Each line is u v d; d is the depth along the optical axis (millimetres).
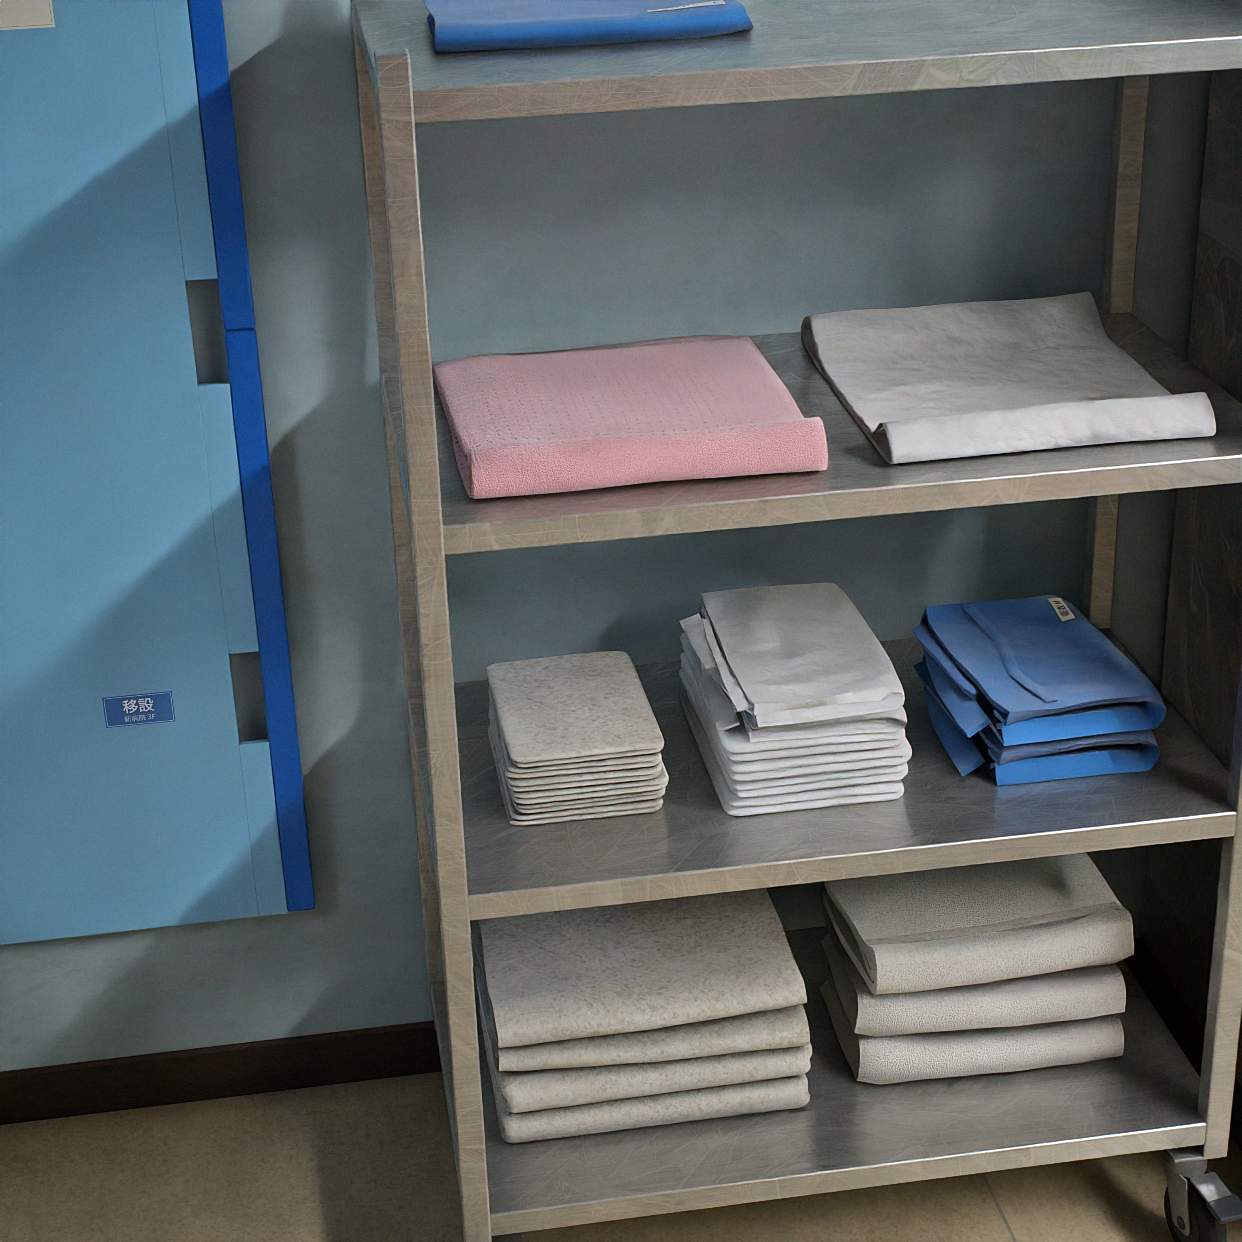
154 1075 2912
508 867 2309
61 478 2528
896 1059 2589
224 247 2448
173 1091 2927
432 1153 2828
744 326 2615
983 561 2794
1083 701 2400
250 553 2601
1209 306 2609
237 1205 2750
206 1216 2734
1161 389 2348
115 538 2568
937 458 2187
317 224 2488
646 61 1993
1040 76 2001
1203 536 2690
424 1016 2945
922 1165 2498
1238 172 2496
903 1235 2666
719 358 2426
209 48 2358
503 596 2712
